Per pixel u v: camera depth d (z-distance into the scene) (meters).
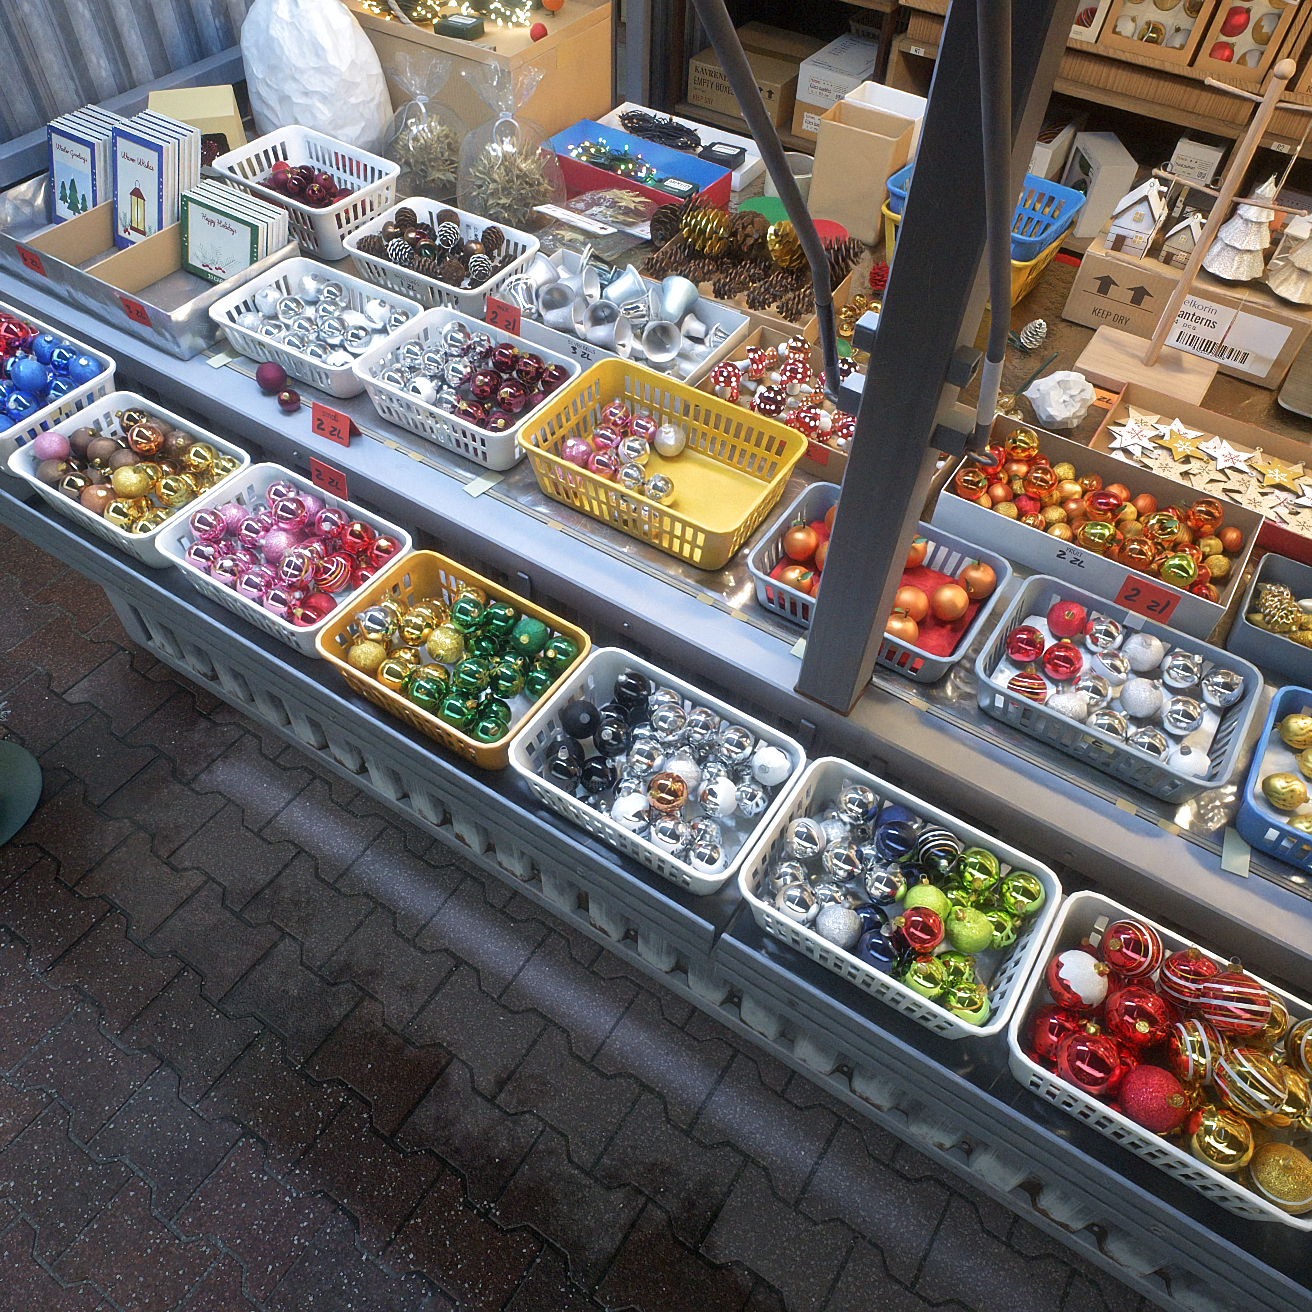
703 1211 1.651
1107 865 1.000
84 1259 1.589
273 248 1.498
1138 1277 1.563
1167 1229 0.819
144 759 2.160
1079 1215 1.540
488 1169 1.683
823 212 1.686
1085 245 2.682
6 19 1.585
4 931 1.918
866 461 0.850
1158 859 0.988
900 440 0.818
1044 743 1.068
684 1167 1.691
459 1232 1.625
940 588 1.127
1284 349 1.417
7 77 1.635
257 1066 1.776
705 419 1.371
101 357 1.363
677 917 0.966
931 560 1.199
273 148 1.819
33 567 2.497
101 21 1.702
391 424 1.367
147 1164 1.675
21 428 1.273
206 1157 1.683
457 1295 1.571
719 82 2.992
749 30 3.142
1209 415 1.374
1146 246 1.347
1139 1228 0.845
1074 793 1.032
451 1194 1.659
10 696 2.256
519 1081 1.770
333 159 1.688
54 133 1.573
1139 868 0.982
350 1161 1.685
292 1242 1.610
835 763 1.015
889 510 0.870
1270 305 1.320
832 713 1.089
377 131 1.775
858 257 1.502
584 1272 1.594
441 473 1.310
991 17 0.383
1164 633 1.094
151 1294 1.563
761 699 1.141
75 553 1.262
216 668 2.147
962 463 1.264
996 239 0.547
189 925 1.934
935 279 0.715
